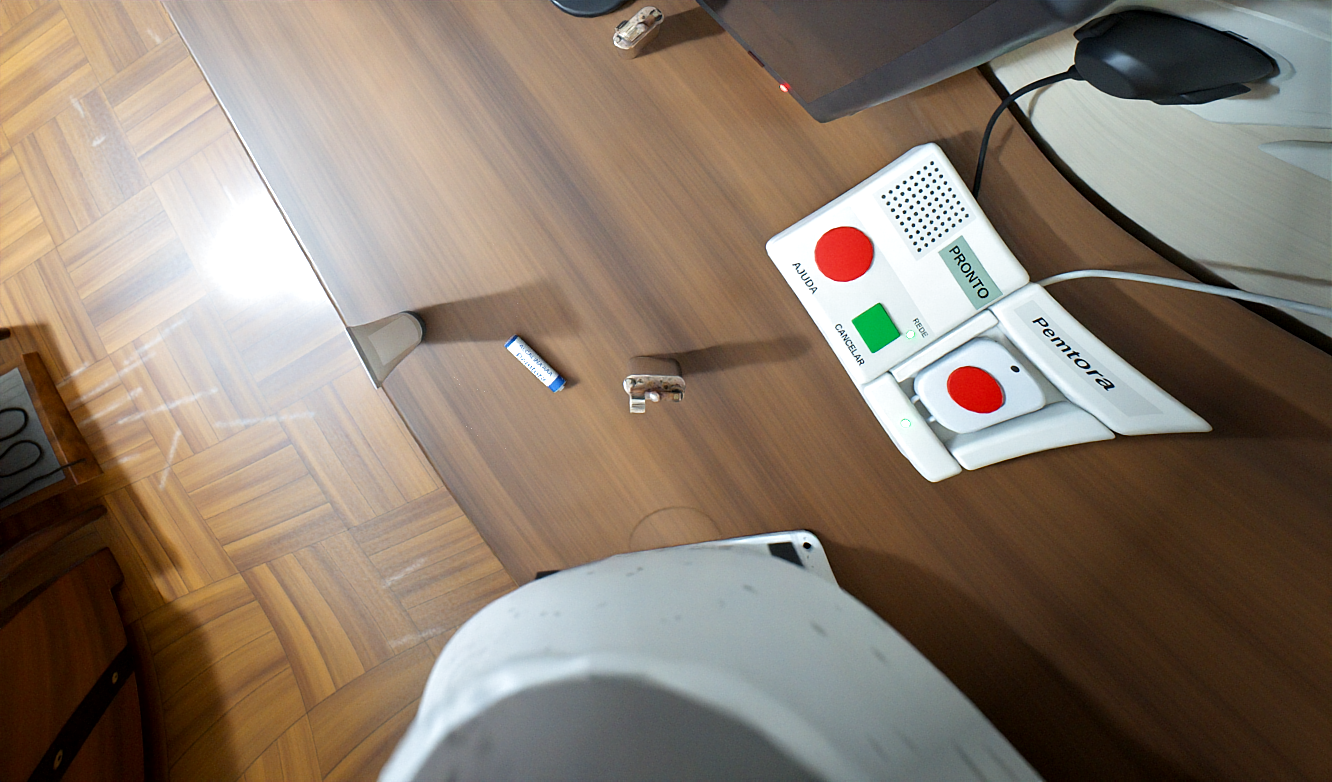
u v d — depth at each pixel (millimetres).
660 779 52
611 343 486
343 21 590
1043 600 398
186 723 1212
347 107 573
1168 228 408
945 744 79
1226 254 396
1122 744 392
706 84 507
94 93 1554
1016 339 391
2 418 1374
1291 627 389
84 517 1276
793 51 367
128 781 1152
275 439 1291
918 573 407
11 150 1578
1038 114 436
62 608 1163
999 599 401
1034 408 383
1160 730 391
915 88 269
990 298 398
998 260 402
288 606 1207
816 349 450
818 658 80
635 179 506
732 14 413
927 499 411
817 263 432
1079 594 397
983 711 399
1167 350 404
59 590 1176
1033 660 397
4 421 1370
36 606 1135
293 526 1244
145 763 1220
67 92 1572
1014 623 399
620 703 56
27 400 1368
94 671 1158
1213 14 276
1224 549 392
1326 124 291
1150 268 410
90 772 1119
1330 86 277
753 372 458
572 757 54
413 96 560
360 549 1205
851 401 435
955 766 77
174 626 1251
